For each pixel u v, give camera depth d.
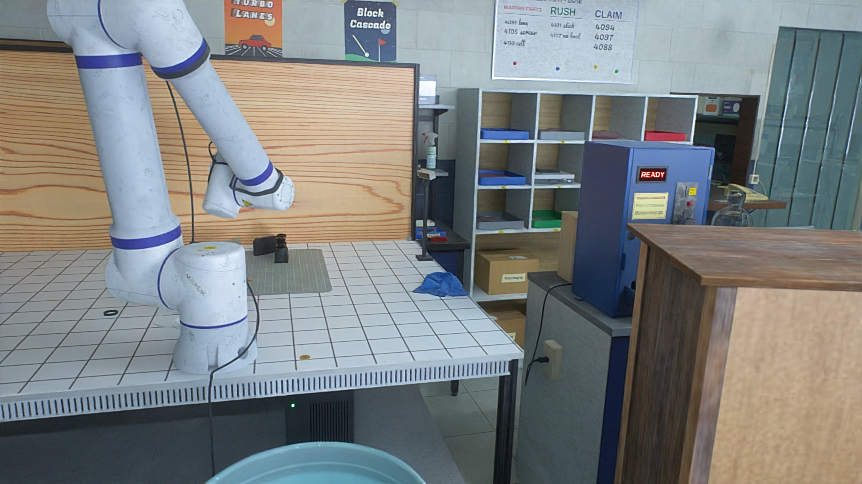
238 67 2.476
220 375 1.431
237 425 2.462
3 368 1.437
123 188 1.384
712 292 1.041
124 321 1.745
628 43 3.631
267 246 2.498
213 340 1.434
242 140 1.510
